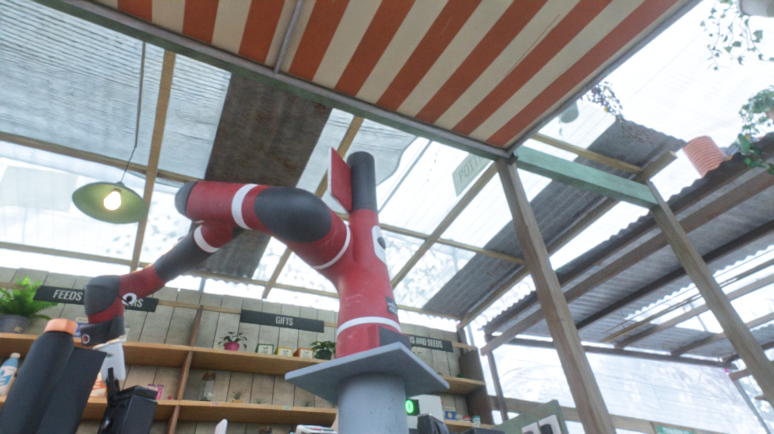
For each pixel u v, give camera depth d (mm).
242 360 3066
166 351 2875
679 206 2996
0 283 2722
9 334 2592
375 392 844
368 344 891
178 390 2823
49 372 1110
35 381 1087
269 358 3075
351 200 1183
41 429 1128
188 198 1184
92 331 1310
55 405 1163
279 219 974
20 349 2694
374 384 852
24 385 1078
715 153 3138
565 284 3667
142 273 1470
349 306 961
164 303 3002
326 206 1031
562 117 2676
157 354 2896
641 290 4004
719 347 5478
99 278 1355
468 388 3736
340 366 840
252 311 3198
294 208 968
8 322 2684
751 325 4811
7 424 1031
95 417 2725
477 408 3706
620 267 3228
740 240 3462
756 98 2602
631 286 4000
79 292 2835
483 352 4293
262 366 3166
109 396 1349
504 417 3884
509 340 4068
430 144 3666
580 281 3832
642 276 3873
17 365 2578
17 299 2765
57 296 2778
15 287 2738
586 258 3539
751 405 5557
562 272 3667
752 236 3406
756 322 4782
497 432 1720
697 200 2933
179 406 2705
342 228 1071
